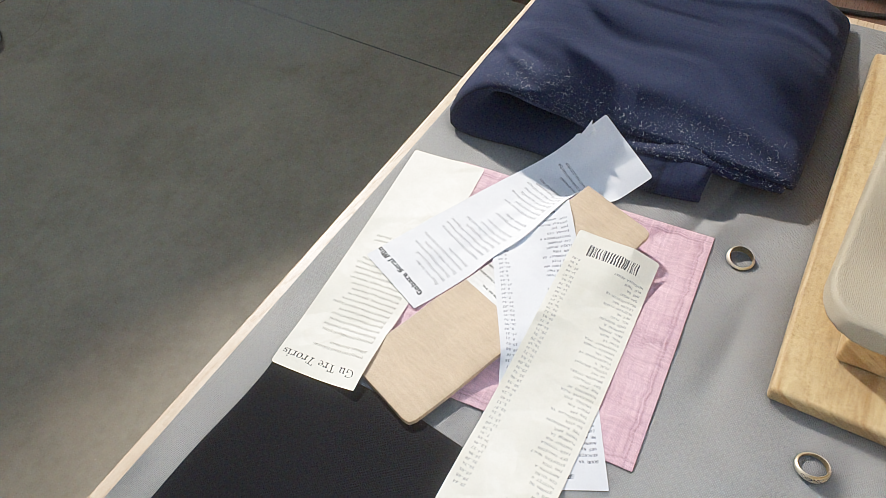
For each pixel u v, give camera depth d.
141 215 1.798
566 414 0.489
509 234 0.584
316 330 0.535
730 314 0.541
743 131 0.612
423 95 2.078
